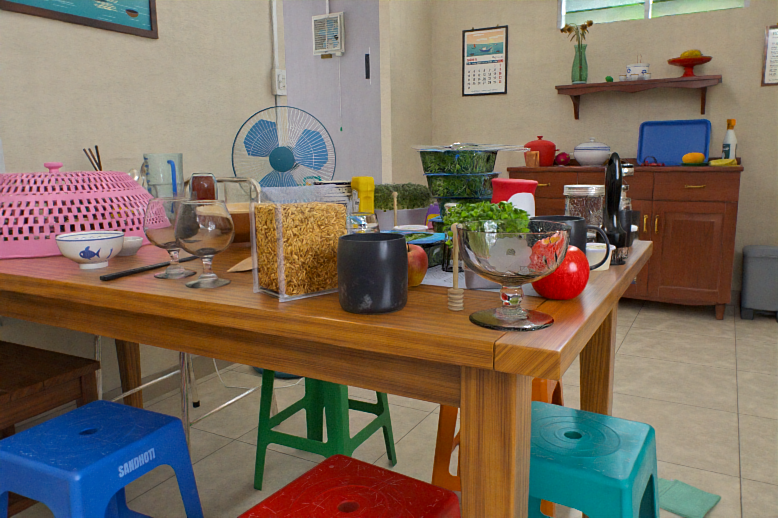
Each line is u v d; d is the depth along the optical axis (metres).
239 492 1.721
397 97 3.988
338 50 4.741
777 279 3.326
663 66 3.683
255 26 2.769
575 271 0.780
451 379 0.748
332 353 0.832
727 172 3.226
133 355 2.151
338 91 4.820
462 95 4.314
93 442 1.067
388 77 3.893
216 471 1.838
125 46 2.188
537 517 1.290
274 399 2.125
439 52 4.360
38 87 1.924
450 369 0.746
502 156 4.257
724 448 1.935
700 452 1.912
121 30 2.149
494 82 4.195
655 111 3.743
